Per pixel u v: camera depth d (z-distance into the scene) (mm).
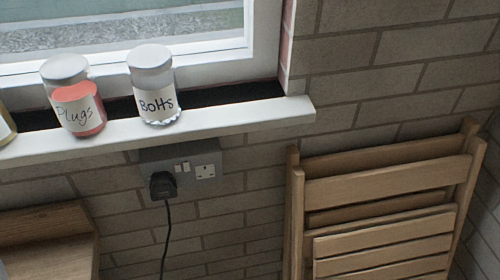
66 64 535
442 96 753
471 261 990
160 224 867
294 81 645
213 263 1058
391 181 790
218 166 695
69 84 521
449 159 797
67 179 699
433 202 883
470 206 963
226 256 1045
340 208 844
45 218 714
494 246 904
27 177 674
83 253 743
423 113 779
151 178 665
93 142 589
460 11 612
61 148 581
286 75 645
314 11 556
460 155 807
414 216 858
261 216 934
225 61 658
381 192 800
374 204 850
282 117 632
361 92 698
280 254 1106
